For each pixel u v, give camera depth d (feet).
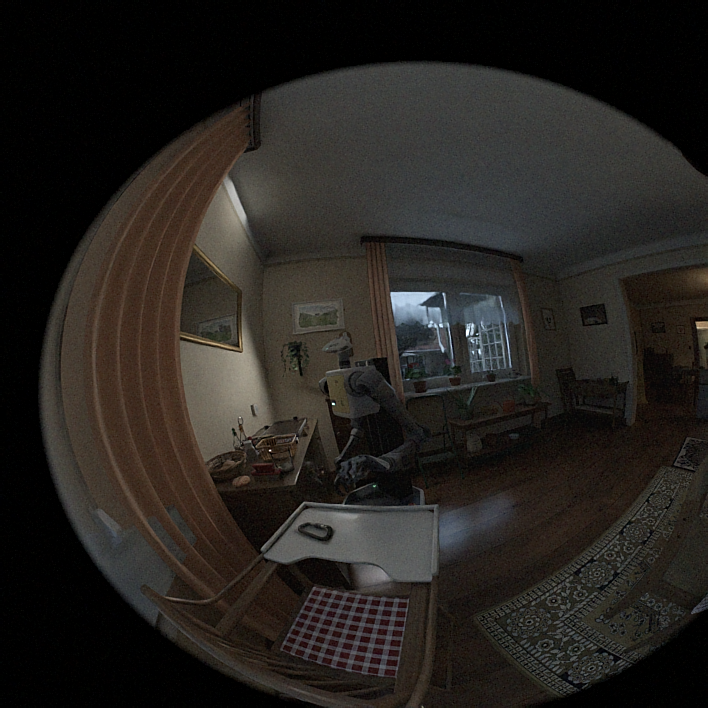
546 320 9.711
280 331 6.155
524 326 9.266
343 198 3.770
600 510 3.529
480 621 1.668
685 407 7.545
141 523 0.433
